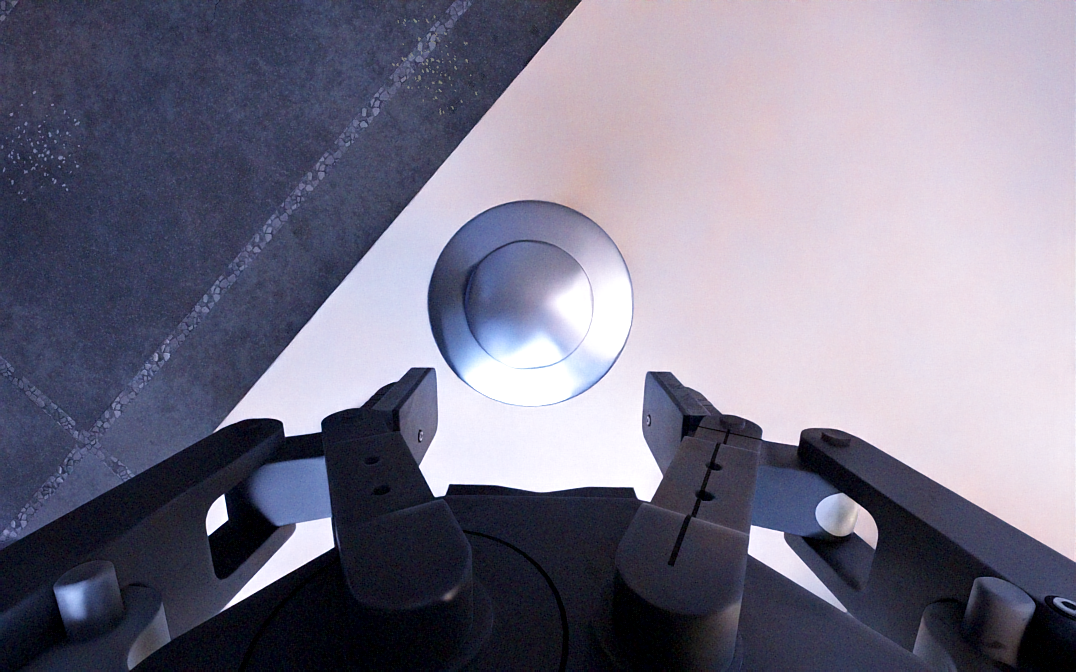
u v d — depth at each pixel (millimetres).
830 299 473
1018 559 56
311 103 1364
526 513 65
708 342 480
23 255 1425
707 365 482
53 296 1433
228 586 77
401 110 1358
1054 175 458
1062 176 457
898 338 475
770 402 484
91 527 59
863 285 471
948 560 60
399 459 68
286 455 89
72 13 1362
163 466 75
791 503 88
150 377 1448
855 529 492
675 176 468
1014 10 446
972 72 452
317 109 1365
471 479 499
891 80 455
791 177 465
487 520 64
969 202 462
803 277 472
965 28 449
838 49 454
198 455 79
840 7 450
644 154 467
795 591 52
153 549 63
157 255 1414
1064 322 469
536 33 1330
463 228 151
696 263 474
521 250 144
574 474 496
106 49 1368
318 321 490
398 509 56
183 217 1402
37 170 1403
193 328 1432
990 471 483
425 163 1369
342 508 56
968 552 57
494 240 151
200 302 1424
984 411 478
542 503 68
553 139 468
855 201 465
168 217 1403
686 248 473
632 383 486
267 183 1387
